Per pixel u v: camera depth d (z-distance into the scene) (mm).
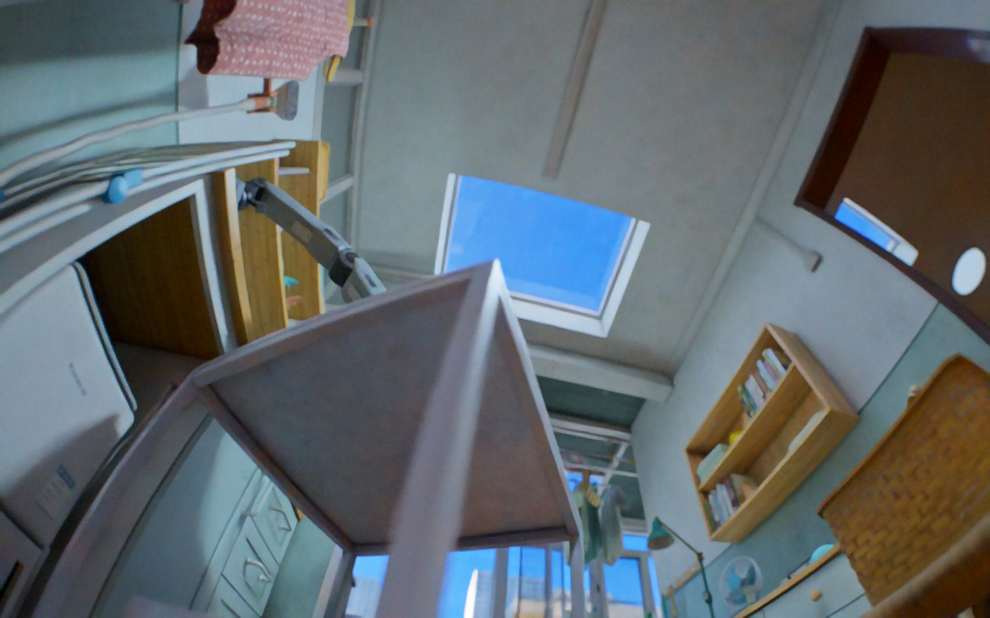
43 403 303
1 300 173
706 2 1374
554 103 1879
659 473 3023
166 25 443
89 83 339
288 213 802
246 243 1139
